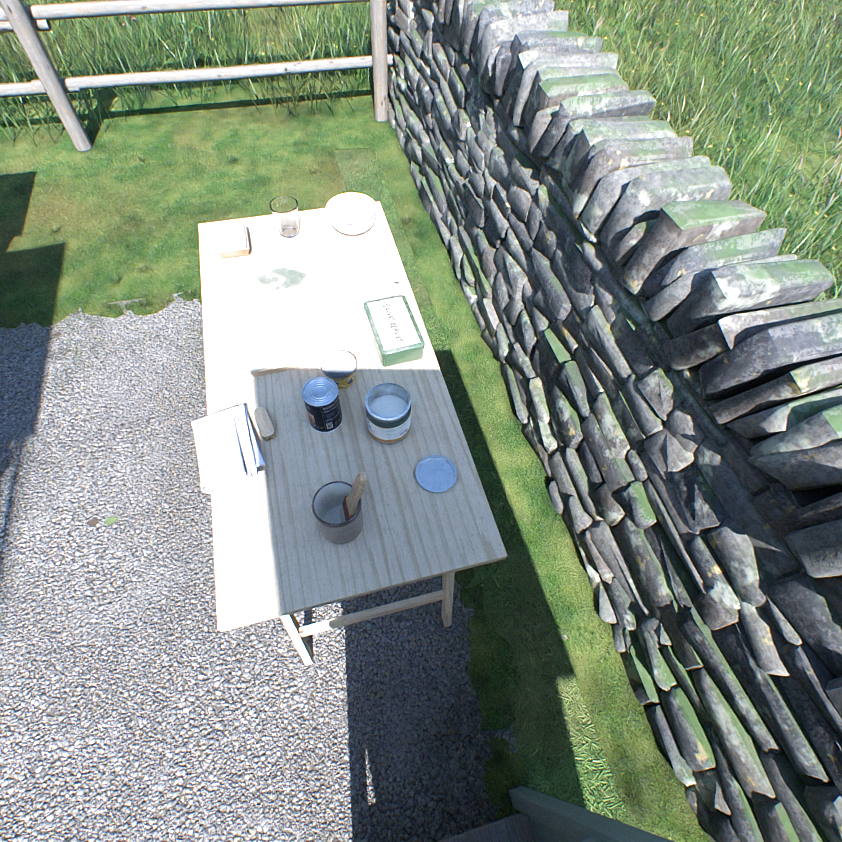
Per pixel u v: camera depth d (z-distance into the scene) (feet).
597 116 5.289
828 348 3.478
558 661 5.582
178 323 8.046
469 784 4.948
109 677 5.332
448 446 4.079
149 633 5.577
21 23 8.657
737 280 3.704
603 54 5.817
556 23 6.436
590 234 5.175
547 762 5.075
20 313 8.024
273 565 3.511
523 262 6.715
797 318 3.733
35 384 7.312
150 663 5.418
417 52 9.329
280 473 3.894
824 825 3.589
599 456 5.539
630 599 5.469
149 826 4.688
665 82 12.887
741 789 4.319
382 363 4.458
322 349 4.492
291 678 5.390
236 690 5.310
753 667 4.021
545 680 5.475
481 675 5.465
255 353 4.439
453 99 8.229
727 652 4.251
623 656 5.574
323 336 4.575
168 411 7.147
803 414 3.373
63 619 5.622
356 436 4.098
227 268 5.010
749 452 3.875
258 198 9.856
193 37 12.698
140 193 9.805
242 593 3.402
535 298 6.438
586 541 5.879
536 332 6.621
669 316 4.460
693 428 4.282
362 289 4.746
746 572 3.955
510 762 5.051
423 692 5.364
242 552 3.553
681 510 4.568
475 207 7.773
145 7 9.135
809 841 3.737
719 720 4.374
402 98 10.593
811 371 3.286
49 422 6.979
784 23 15.049
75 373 7.444
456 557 3.589
